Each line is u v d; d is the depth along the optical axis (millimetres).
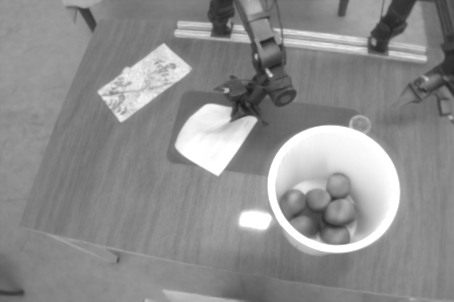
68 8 2174
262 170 1107
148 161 1154
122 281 1761
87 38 2404
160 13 2426
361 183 956
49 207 1123
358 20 2259
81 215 1103
